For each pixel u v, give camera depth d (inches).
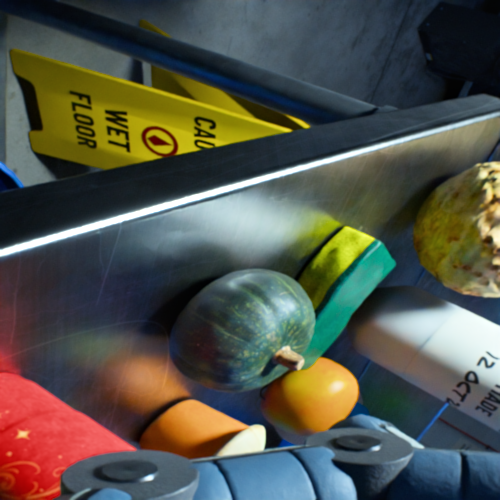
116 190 8.72
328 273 13.59
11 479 6.48
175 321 10.58
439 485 3.24
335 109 20.46
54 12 27.60
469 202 15.53
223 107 44.63
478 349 16.64
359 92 85.02
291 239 12.48
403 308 17.80
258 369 10.28
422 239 16.63
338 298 13.85
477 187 15.60
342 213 13.60
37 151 49.96
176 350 10.25
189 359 10.04
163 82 50.85
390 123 14.35
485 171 15.96
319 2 65.44
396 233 17.57
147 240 8.84
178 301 10.67
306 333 10.86
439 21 84.00
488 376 16.24
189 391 13.73
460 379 16.58
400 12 79.19
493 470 3.26
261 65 65.29
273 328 9.92
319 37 69.67
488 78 89.04
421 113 15.76
